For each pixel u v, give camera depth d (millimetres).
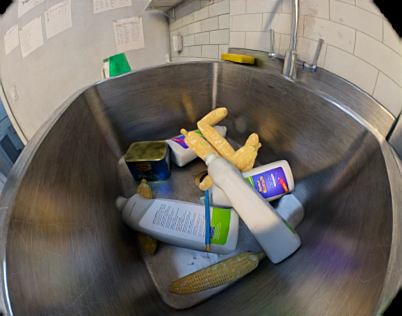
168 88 414
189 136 375
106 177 279
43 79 468
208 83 467
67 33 369
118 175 395
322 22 101
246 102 391
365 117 129
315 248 105
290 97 254
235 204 214
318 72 200
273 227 173
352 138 145
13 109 376
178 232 218
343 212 103
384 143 73
